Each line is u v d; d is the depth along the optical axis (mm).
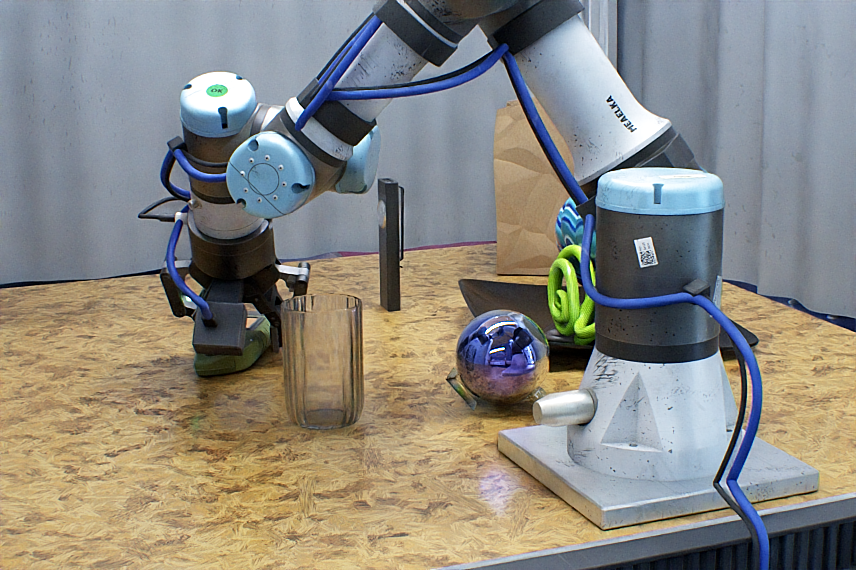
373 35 1056
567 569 920
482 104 1880
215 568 920
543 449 1083
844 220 1497
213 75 1207
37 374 1345
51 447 1146
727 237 1679
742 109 1637
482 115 1883
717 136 1669
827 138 1490
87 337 1472
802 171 1551
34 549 948
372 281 1702
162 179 1252
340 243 1867
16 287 1695
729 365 1347
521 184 1696
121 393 1286
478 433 1172
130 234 1749
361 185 1189
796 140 1556
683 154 1118
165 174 1241
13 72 1667
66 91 1683
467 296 1471
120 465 1106
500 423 1195
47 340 1462
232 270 1287
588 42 1123
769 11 1547
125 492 1050
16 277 1722
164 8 1715
